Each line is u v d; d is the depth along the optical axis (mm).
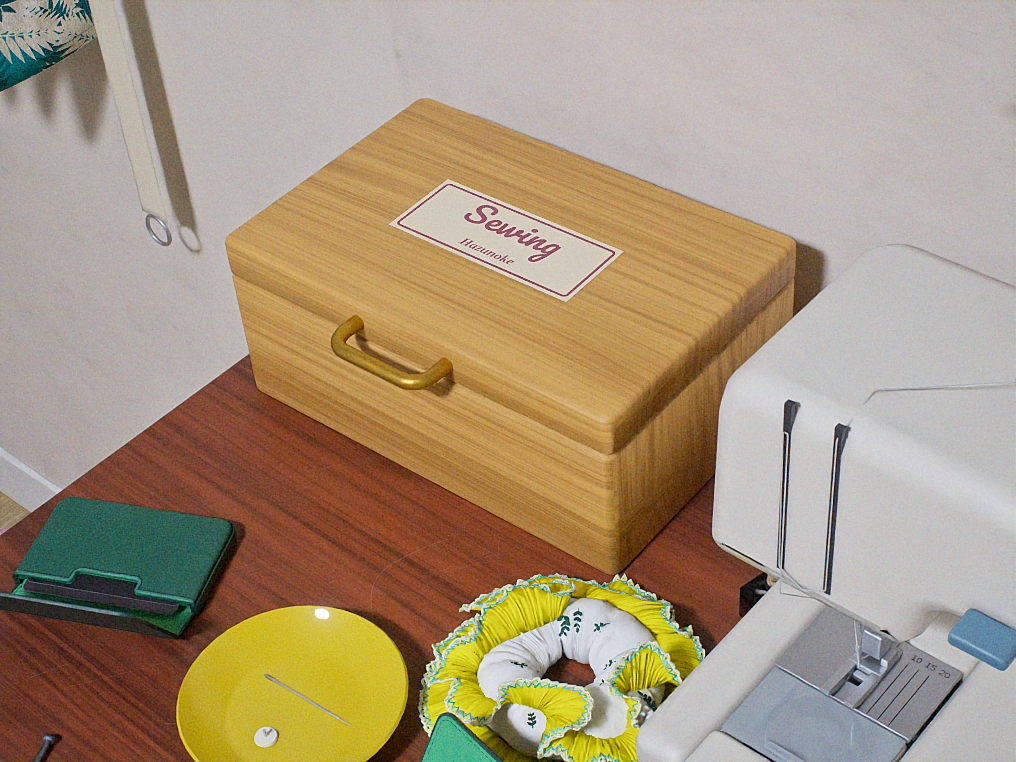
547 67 1014
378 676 839
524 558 903
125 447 988
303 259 925
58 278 1633
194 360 1537
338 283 908
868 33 845
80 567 905
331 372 950
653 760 712
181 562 902
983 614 583
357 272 914
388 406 932
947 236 883
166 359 1574
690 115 957
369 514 935
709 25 911
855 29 849
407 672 853
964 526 568
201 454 979
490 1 1015
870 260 651
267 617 862
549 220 936
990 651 571
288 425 992
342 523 931
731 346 891
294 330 949
